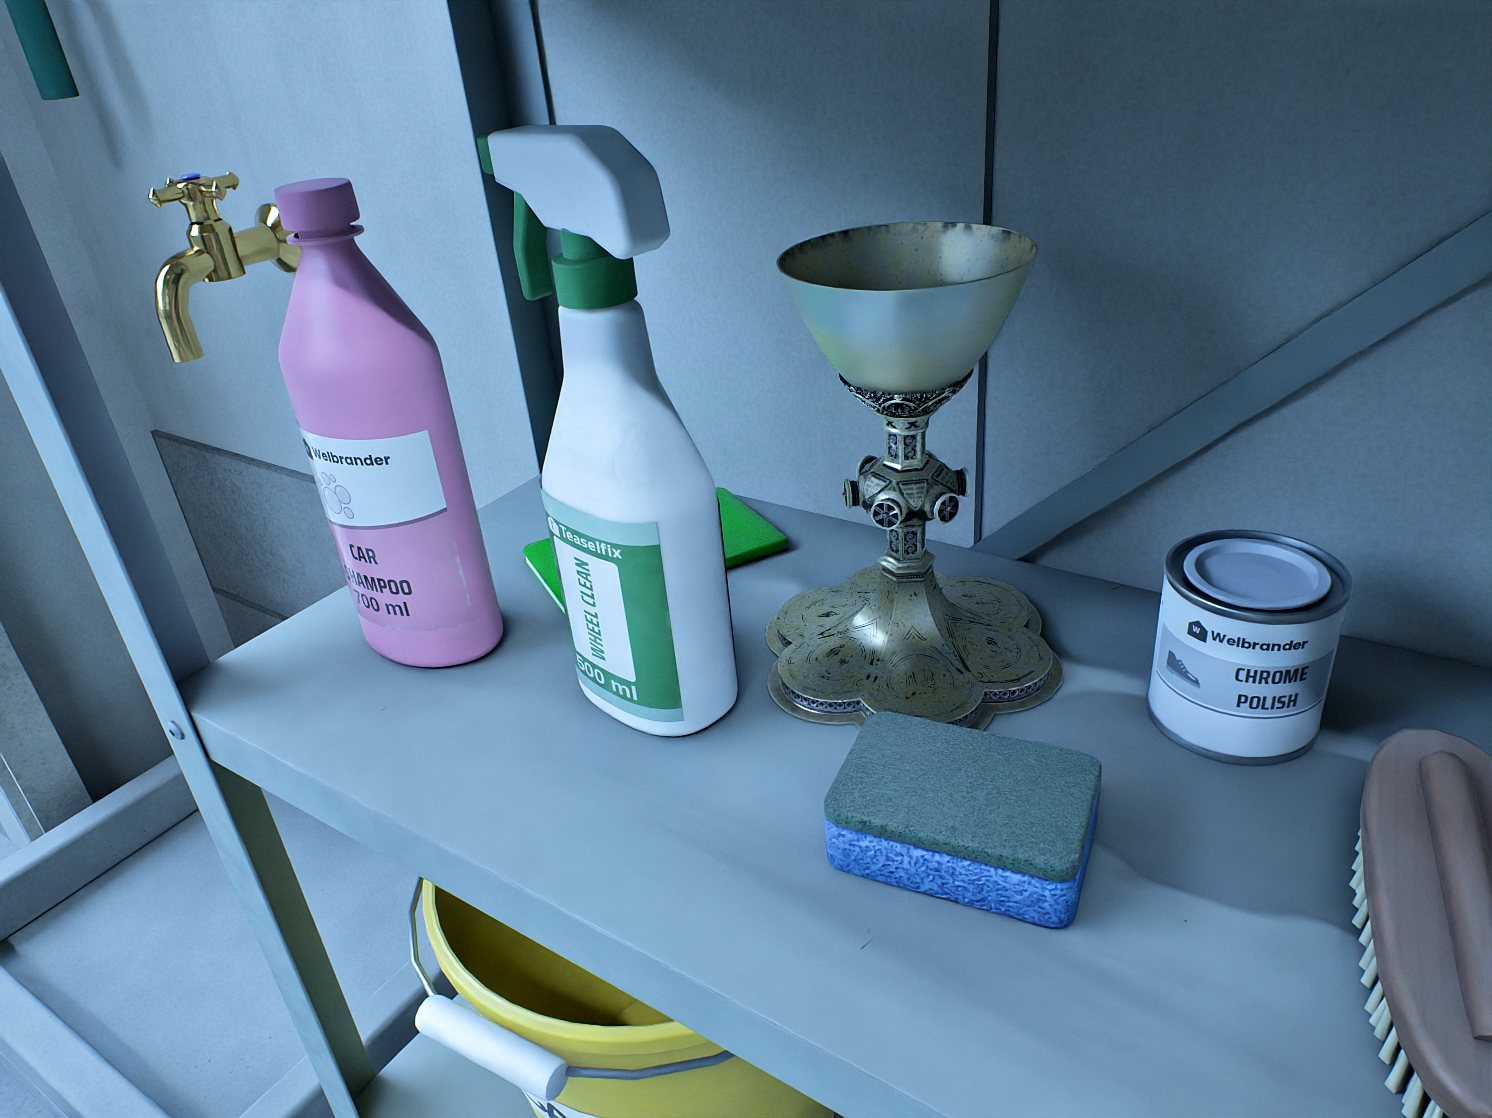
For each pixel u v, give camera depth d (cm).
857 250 48.8
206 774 57.0
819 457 66.4
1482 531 47.3
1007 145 51.3
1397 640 51.5
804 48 54.8
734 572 62.3
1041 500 58.9
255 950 99.1
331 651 58.6
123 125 93.4
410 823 46.2
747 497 70.6
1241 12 43.6
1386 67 41.8
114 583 51.8
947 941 38.5
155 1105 79.7
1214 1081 33.2
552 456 46.2
